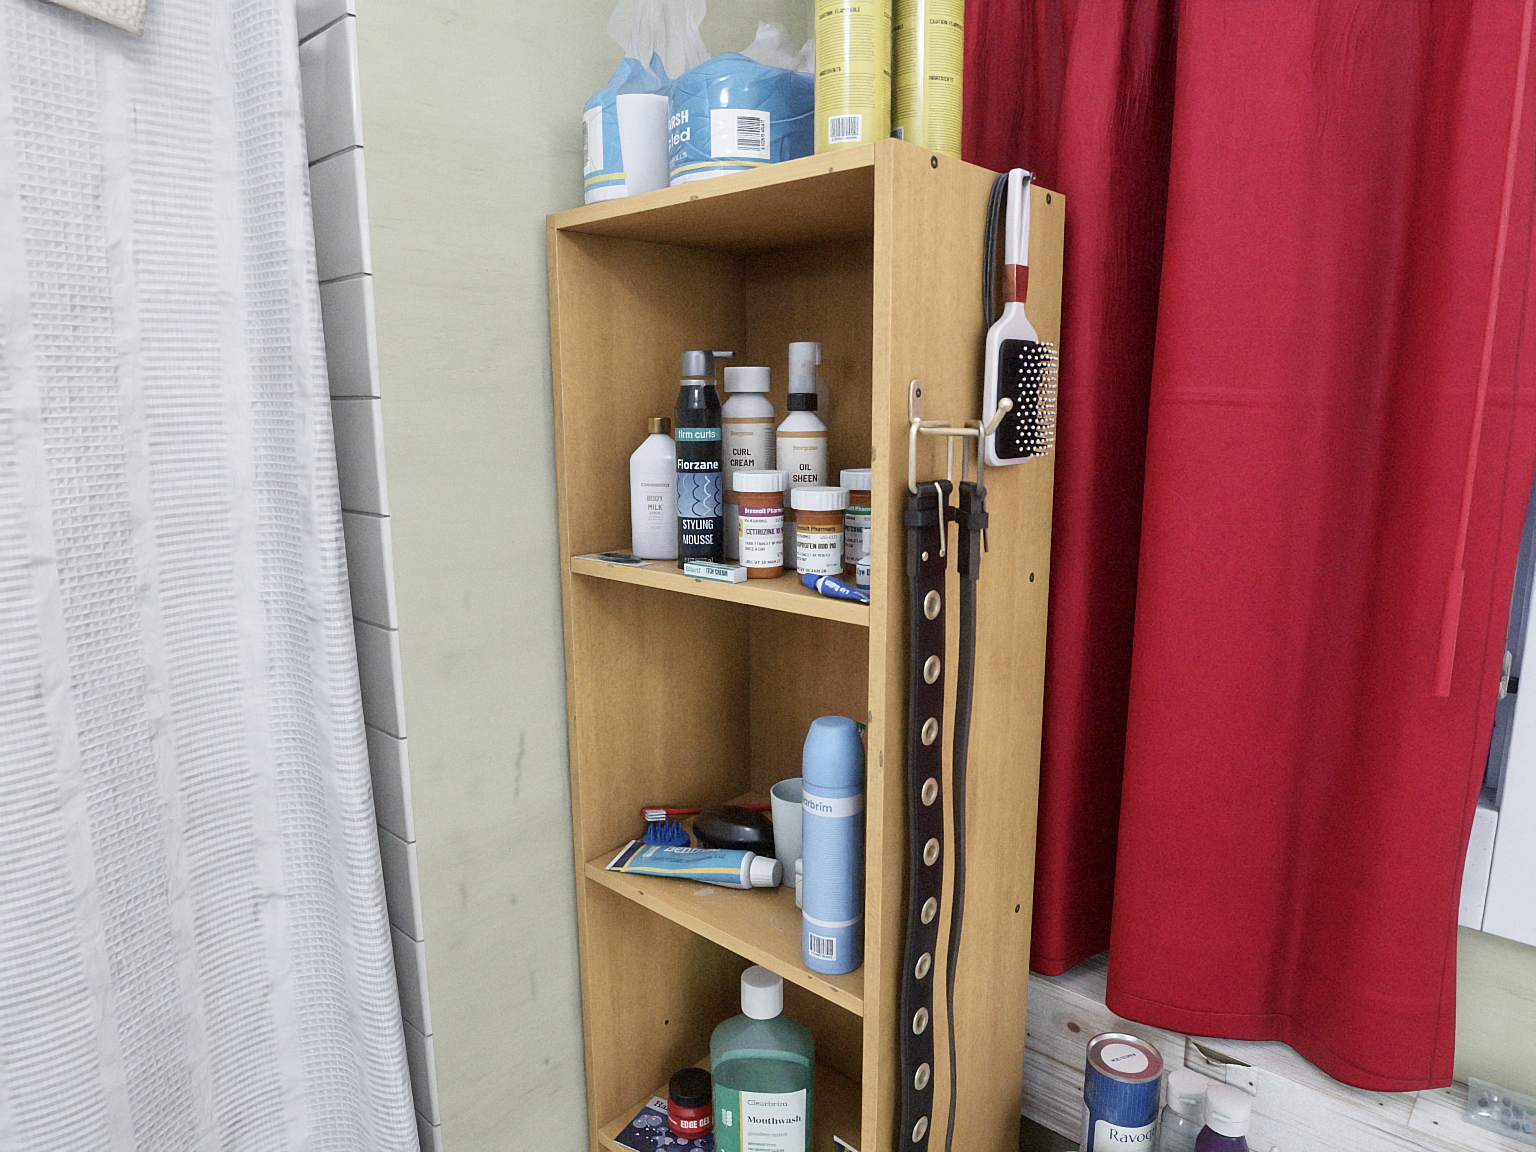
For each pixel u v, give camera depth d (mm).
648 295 1053
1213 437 868
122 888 811
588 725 1062
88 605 773
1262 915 928
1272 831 912
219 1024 903
